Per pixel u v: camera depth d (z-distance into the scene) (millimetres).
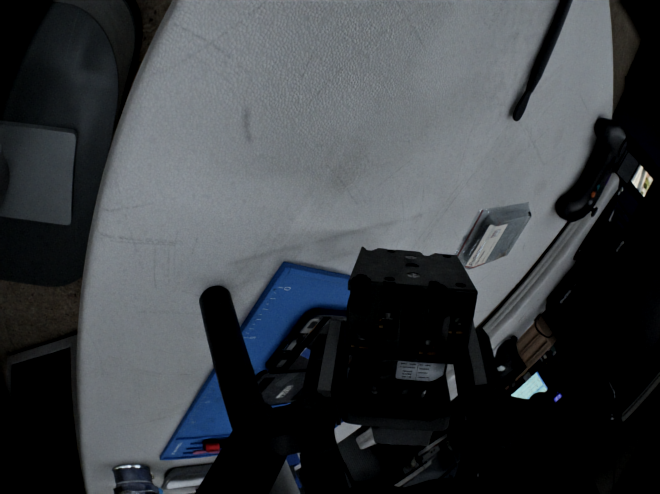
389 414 123
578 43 179
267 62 112
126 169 110
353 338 123
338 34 117
